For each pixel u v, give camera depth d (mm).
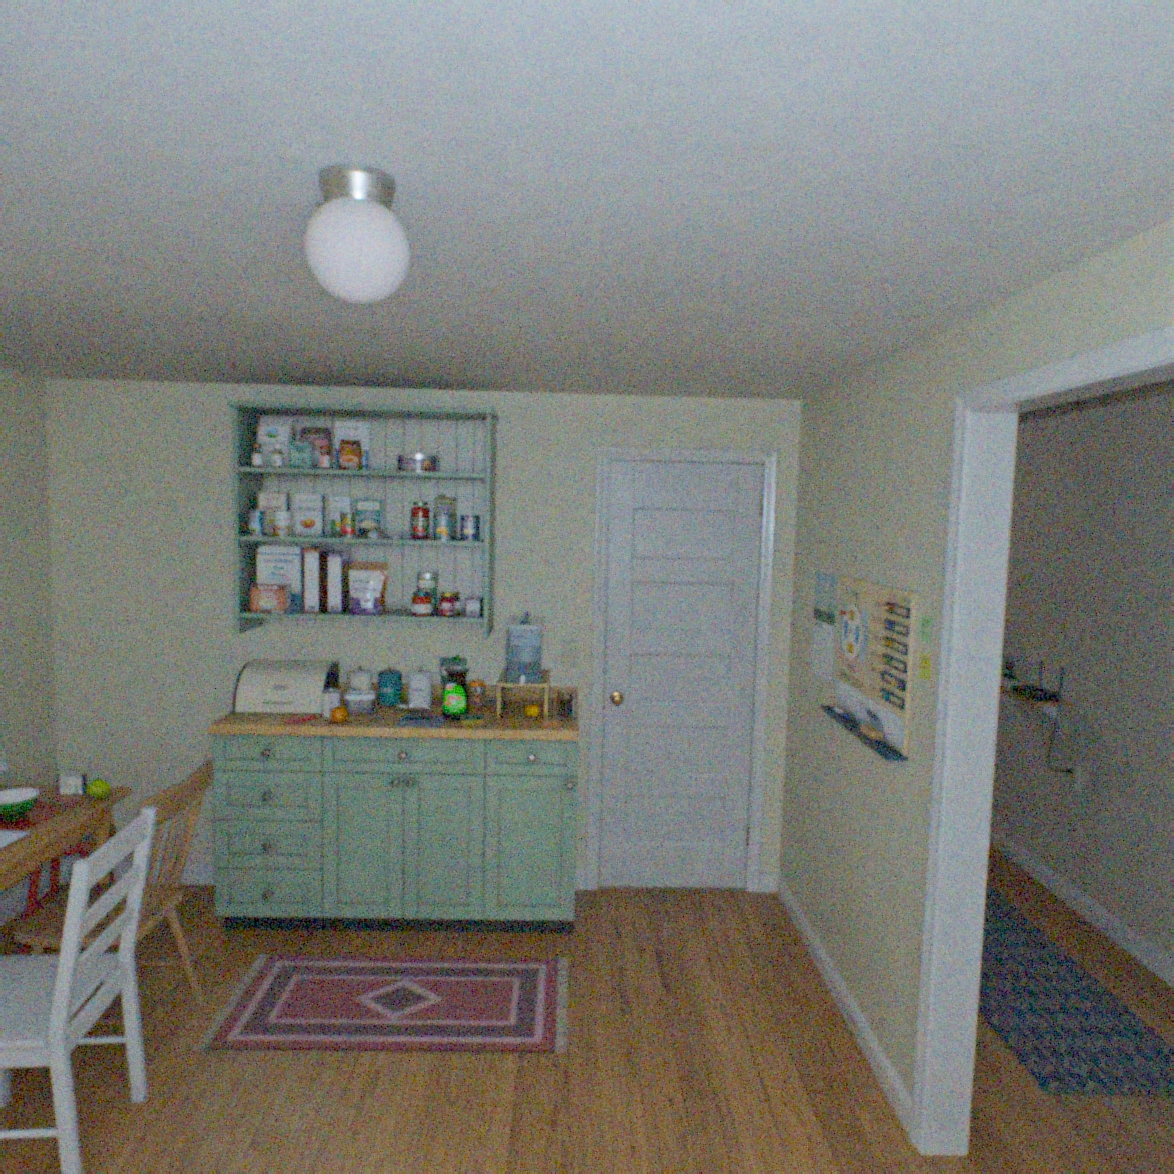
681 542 3854
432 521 3795
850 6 879
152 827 2427
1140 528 3512
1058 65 981
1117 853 3610
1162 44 933
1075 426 3982
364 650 3851
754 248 1676
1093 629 3810
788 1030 2911
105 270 1954
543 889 3441
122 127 1205
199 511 3780
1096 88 1031
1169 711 3319
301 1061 2684
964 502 2201
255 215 1558
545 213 1509
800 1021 2964
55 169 1365
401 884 3418
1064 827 3996
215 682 3848
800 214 1482
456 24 929
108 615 3810
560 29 934
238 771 3363
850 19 901
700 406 3791
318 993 3053
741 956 3393
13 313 2431
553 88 1064
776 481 3811
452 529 3578
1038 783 4223
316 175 1362
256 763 3362
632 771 3941
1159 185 1318
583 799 3935
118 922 2338
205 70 1041
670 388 3548
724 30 928
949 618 2250
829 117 1122
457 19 920
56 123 1198
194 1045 2750
